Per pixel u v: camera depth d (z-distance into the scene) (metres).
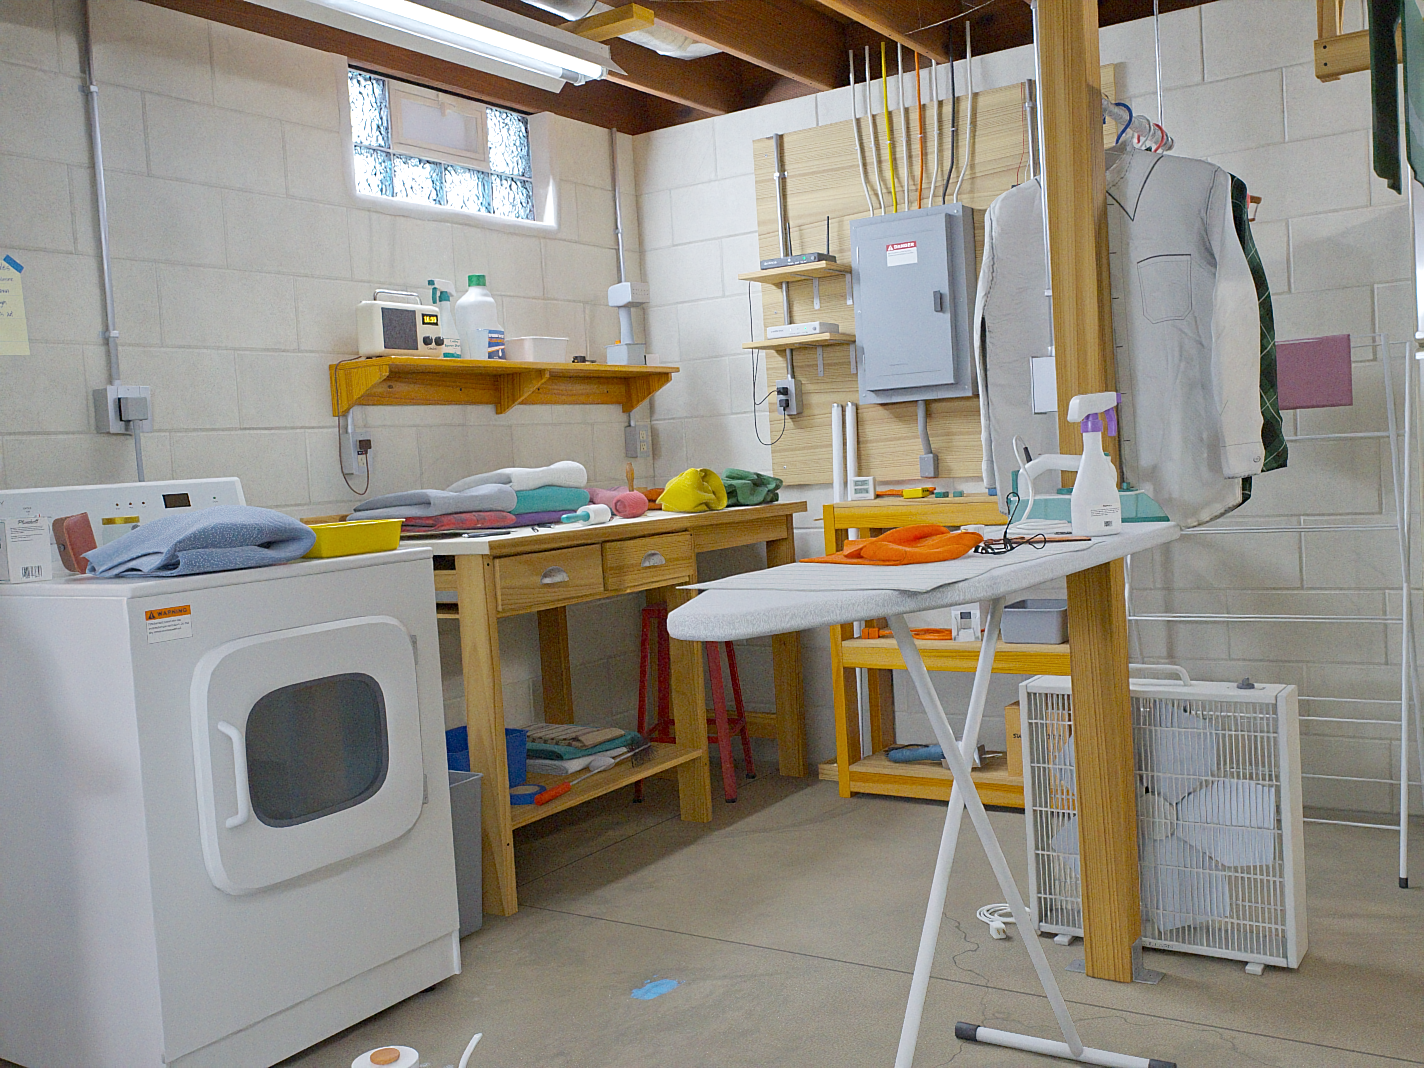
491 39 3.225
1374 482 3.526
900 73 4.138
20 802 2.396
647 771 3.670
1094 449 2.103
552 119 4.377
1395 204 3.452
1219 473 2.606
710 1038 2.457
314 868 2.428
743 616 1.394
